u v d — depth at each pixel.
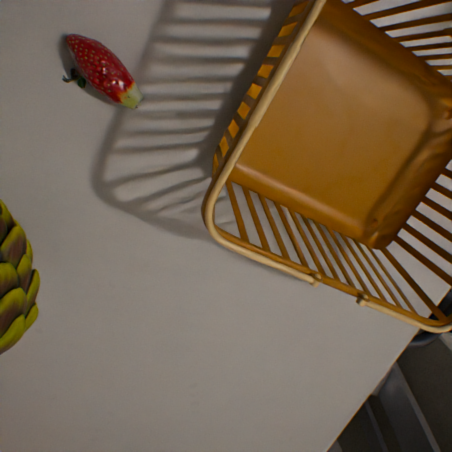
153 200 0.266
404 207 0.295
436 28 0.255
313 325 0.332
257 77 0.225
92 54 0.211
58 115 0.235
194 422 0.350
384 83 0.259
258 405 0.356
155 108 0.243
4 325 0.199
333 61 0.248
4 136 0.235
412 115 0.271
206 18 0.229
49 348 0.295
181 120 0.249
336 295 0.324
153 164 0.256
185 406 0.341
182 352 0.318
